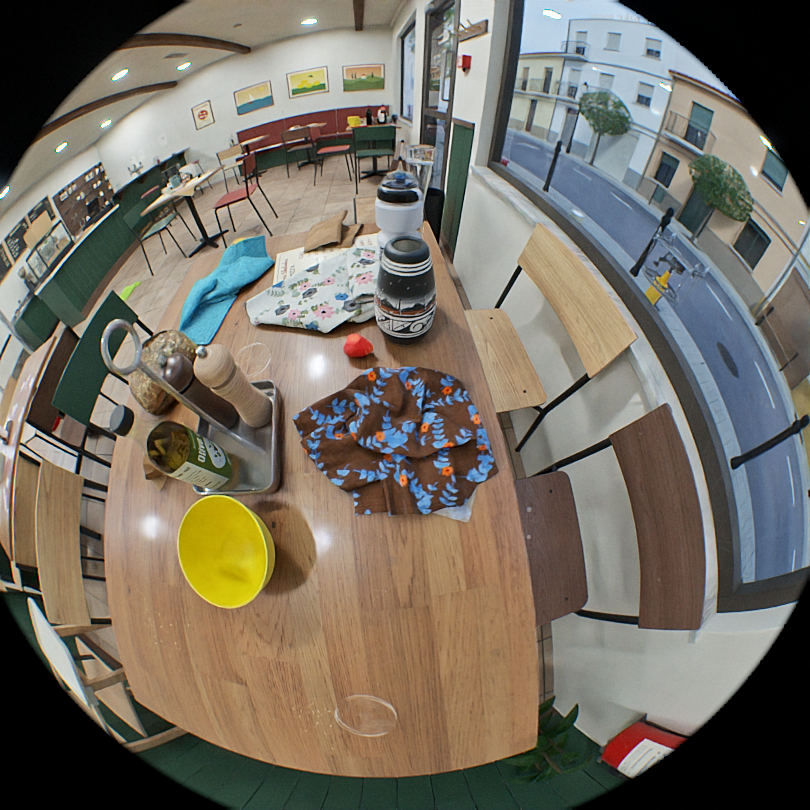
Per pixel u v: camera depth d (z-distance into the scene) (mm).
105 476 934
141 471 312
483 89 667
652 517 337
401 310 352
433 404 368
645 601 276
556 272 615
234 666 187
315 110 2972
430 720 166
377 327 456
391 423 356
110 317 533
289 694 178
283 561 276
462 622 244
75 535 274
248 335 449
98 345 497
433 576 274
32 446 863
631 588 401
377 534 299
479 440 328
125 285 1919
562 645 616
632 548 439
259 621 232
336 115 3125
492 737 137
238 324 464
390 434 341
